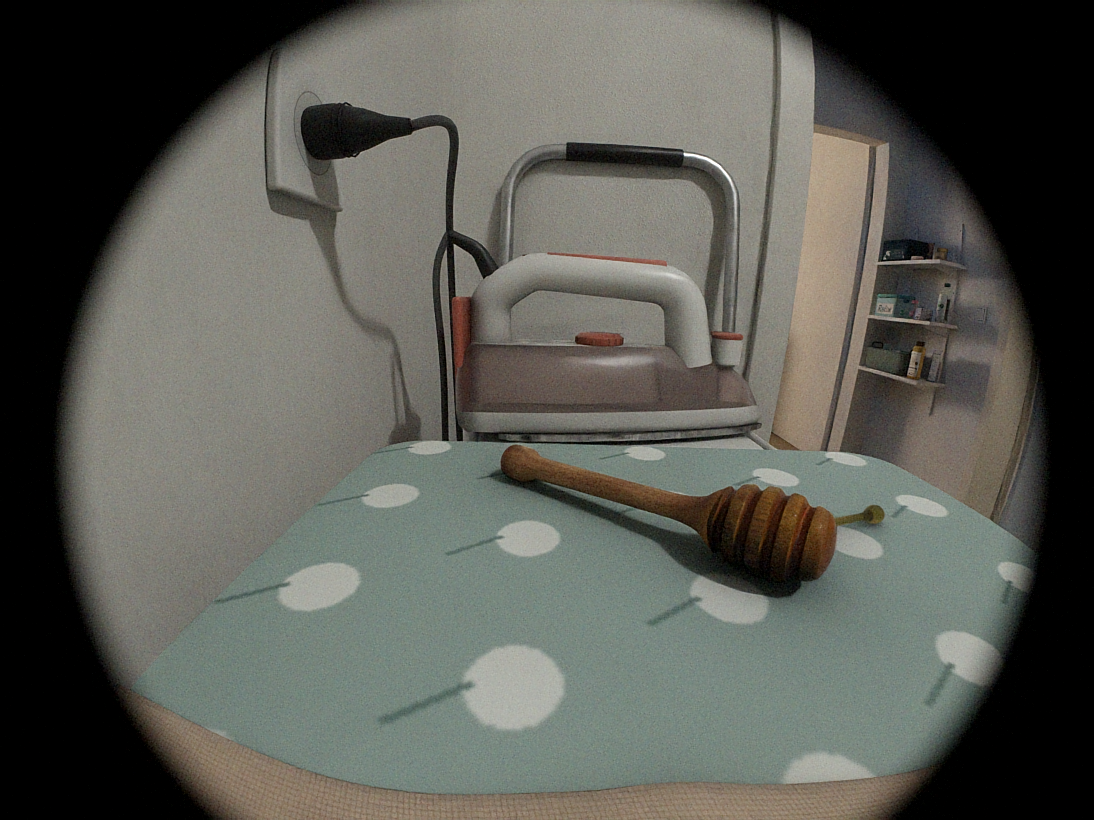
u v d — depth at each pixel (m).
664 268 0.350
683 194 0.658
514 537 0.182
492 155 0.639
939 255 1.797
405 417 0.477
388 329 0.417
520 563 0.164
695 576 0.159
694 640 0.128
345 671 0.112
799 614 0.138
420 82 0.448
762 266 0.687
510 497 0.218
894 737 0.092
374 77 0.329
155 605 0.155
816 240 2.830
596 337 0.361
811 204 2.859
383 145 0.368
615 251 0.689
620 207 0.666
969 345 1.820
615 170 0.647
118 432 0.138
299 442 0.269
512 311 0.722
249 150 0.194
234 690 0.102
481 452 0.280
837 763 0.088
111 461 0.135
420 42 0.428
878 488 0.240
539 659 0.120
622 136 0.629
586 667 0.118
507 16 0.564
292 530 0.180
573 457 0.276
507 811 0.079
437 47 0.493
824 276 2.760
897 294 2.118
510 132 0.627
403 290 0.454
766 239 0.670
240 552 0.212
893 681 0.109
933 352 1.979
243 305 0.208
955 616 0.133
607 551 0.173
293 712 0.098
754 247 0.684
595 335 0.363
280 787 0.079
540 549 0.173
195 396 0.179
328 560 0.161
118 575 0.137
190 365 0.174
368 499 0.211
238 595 0.138
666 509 0.177
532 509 0.206
